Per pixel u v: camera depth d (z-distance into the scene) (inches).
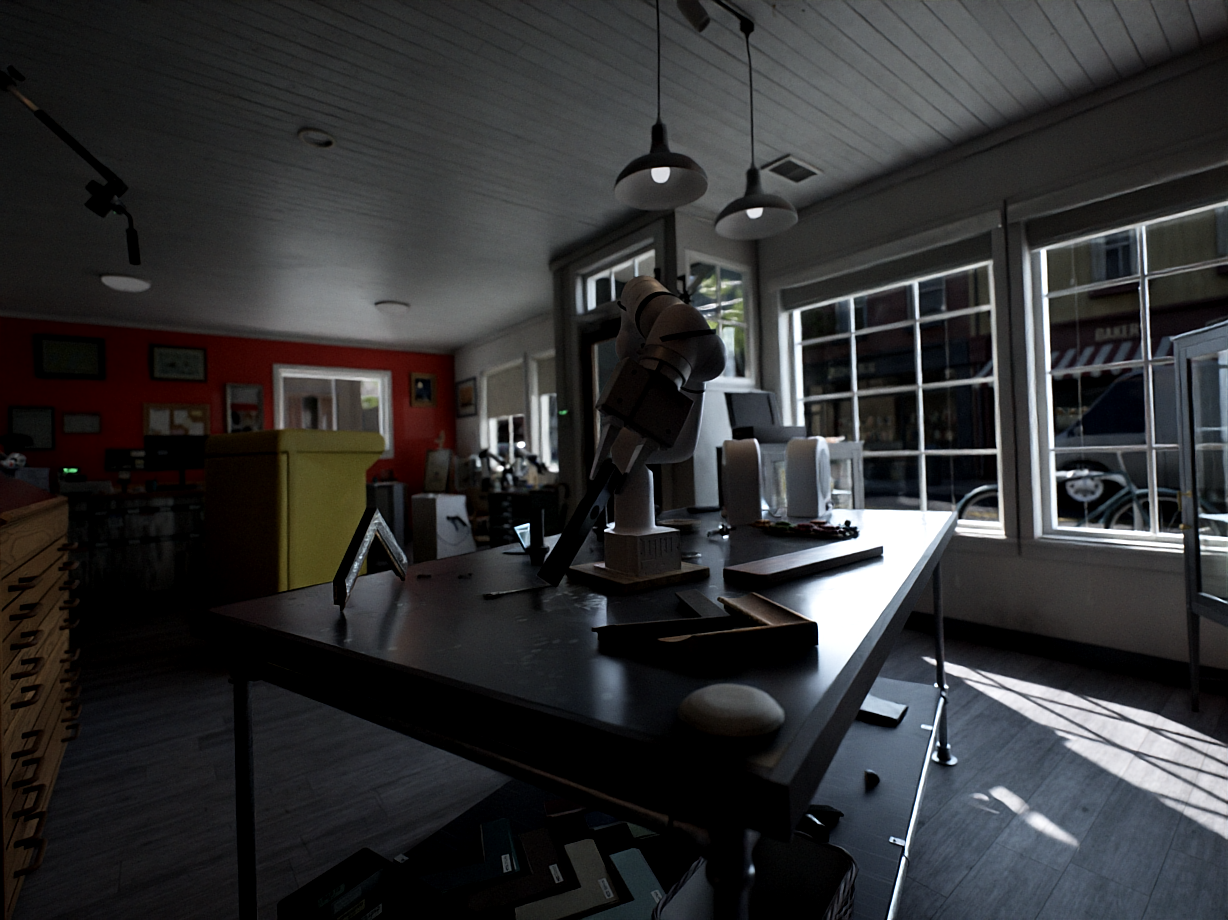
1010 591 120.46
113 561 181.26
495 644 29.88
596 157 126.14
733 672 25.04
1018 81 104.41
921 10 86.53
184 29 85.28
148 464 192.15
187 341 262.84
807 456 80.33
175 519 191.25
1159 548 102.41
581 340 182.09
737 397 140.39
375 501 226.49
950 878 57.86
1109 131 106.75
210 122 108.42
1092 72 102.44
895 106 110.71
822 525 64.77
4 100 100.17
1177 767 75.86
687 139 119.99
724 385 158.33
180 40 87.52
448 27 86.73
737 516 74.90
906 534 61.76
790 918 37.55
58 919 56.42
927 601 133.52
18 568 56.10
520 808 54.86
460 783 77.74
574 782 22.80
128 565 183.51
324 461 133.48
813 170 133.64
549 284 218.14
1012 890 56.04
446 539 166.81
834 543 57.56
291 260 183.23
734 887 18.76
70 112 104.06
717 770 17.67
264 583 125.52
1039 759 78.85
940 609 79.32
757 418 140.75
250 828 38.76
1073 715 91.06
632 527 43.78
